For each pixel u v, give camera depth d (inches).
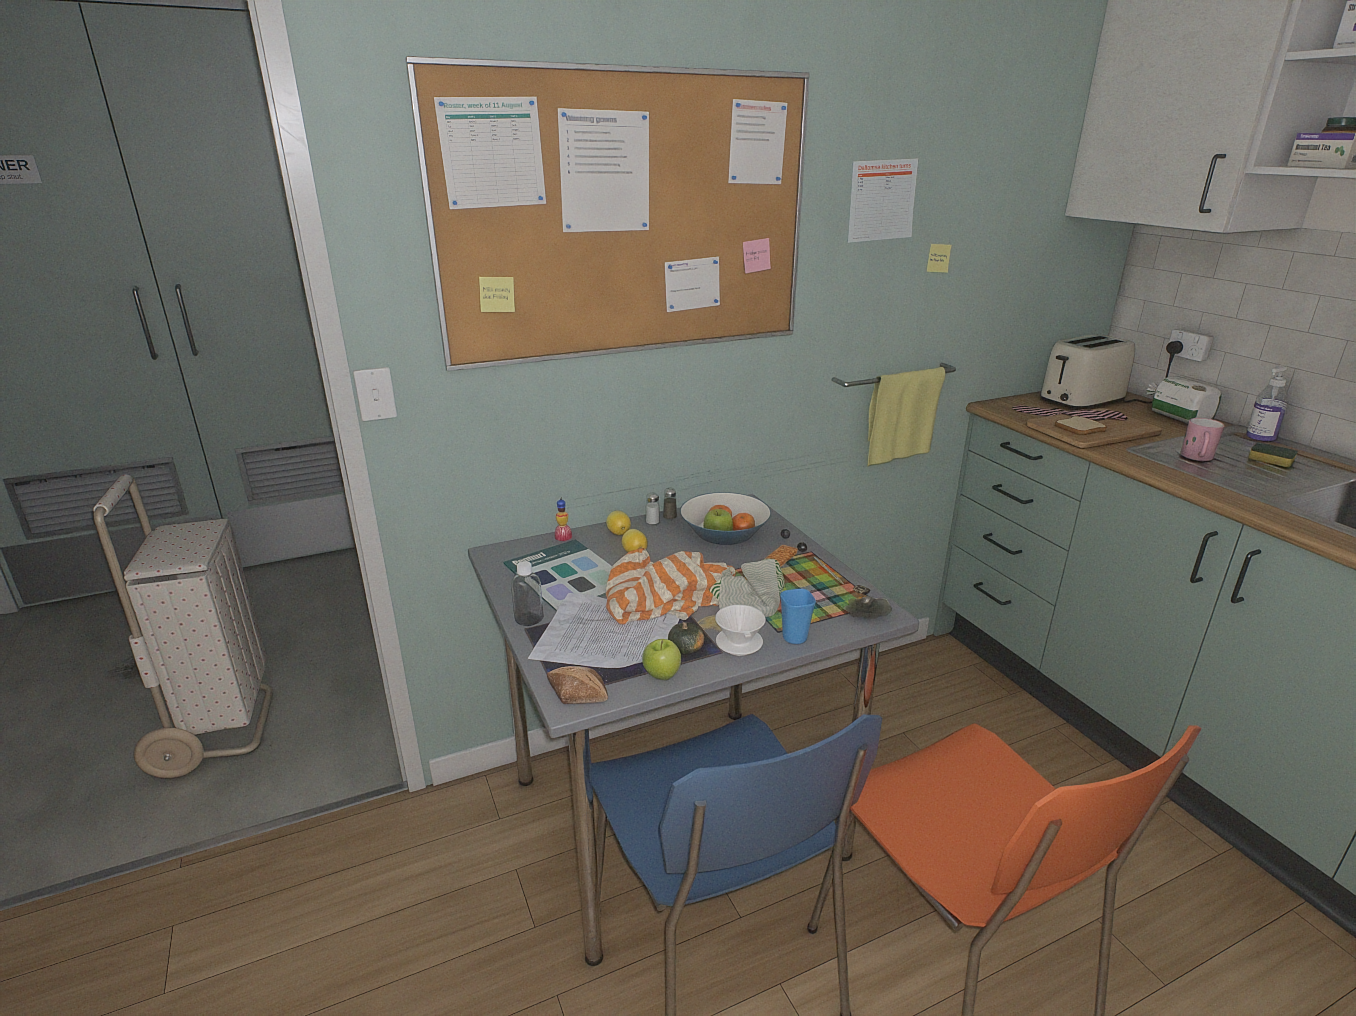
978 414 99.83
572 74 66.28
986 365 100.11
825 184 80.66
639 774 66.20
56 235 105.42
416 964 70.16
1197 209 81.51
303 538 134.98
